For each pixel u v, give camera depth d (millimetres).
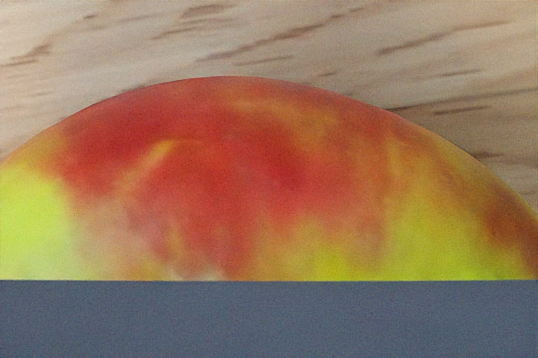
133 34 177
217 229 122
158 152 128
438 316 77
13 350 72
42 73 183
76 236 124
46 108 184
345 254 123
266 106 134
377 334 75
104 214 124
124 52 178
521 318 76
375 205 126
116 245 122
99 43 179
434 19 166
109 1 177
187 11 174
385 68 170
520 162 169
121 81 180
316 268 123
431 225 127
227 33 174
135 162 127
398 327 75
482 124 169
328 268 123
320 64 172
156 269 121
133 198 125
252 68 174
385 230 125
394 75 170
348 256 123
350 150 130
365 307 78
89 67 180
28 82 184
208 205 123
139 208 124
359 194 126
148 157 128
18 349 73
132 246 122
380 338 74
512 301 79
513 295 79
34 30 181
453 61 167
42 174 131
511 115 168
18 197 130
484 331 75
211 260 122
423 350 73
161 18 175
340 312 77
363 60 170
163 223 123
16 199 130
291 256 122
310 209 124
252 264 122
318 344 74
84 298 79
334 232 124
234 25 173
